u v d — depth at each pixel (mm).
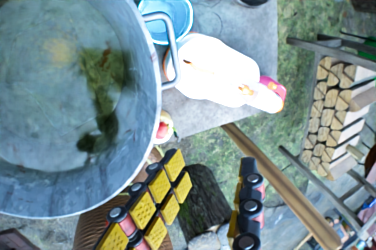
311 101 1085
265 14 438
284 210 2213
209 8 397
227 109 544
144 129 275
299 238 3229
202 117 532
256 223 104
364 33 1249
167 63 392
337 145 1008
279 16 985
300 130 1526
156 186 143
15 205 255
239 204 119
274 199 1791
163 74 442
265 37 470
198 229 950
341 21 1122
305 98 1364
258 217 107
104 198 283
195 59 388
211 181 1227
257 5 354
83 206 285
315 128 1104
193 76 405
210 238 933
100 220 572
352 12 1111
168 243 615
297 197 587
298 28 1057
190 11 317
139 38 214
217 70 409
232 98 473
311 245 3348
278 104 360
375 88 826
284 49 1102
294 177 1875
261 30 457
